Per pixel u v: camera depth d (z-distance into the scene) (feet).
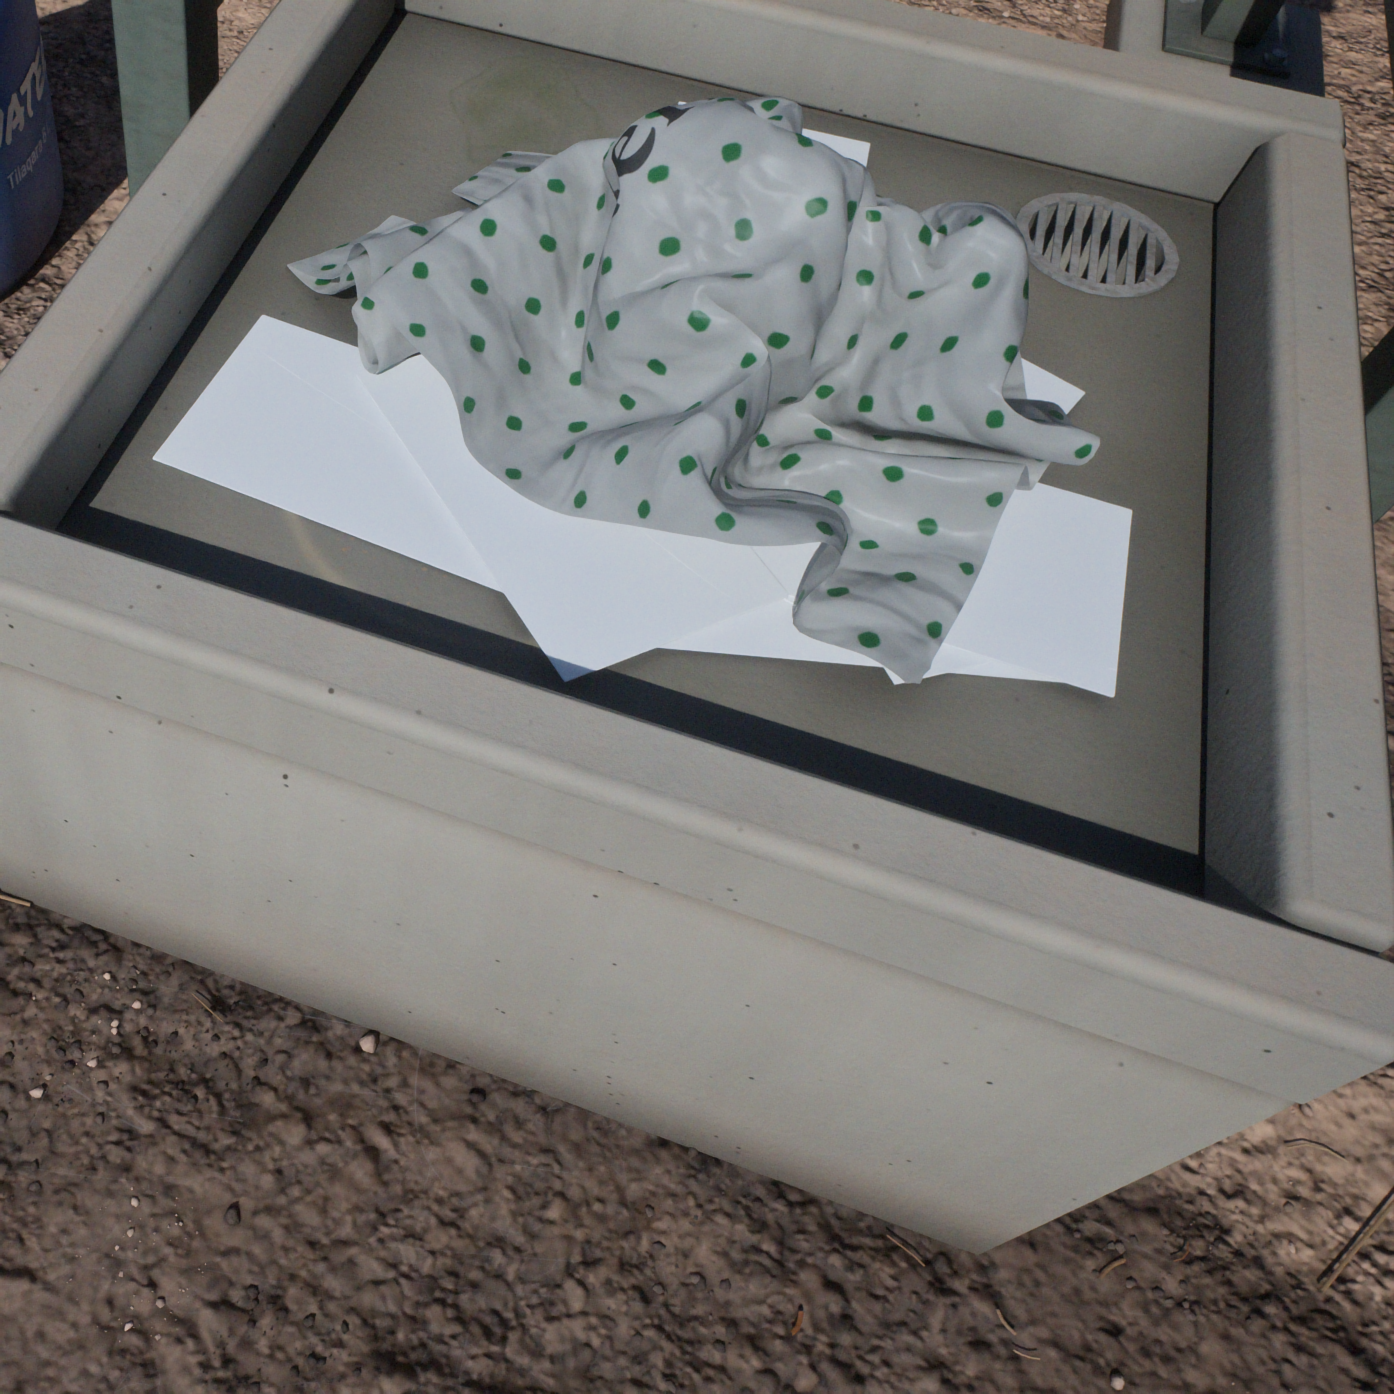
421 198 1.991
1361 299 2.967
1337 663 1.385
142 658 1.378
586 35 2.171
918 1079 1.496
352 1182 1.857
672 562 1.592
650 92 2.160
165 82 2.199
